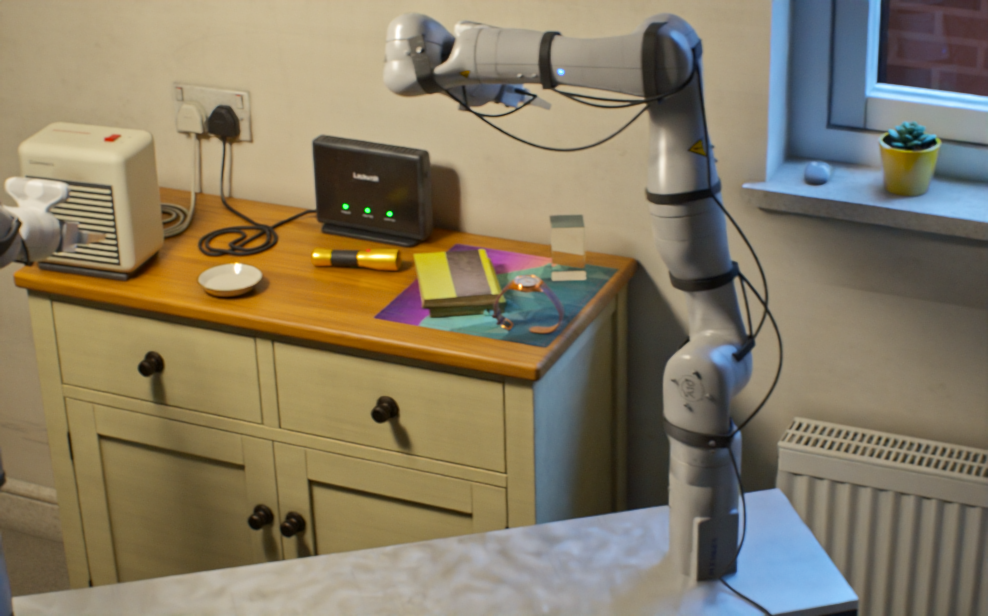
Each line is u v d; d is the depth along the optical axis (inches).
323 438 118.95
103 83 133.66
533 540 108.38
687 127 97.38
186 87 130.59
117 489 128.03
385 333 114.01
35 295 123.41
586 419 121.75
